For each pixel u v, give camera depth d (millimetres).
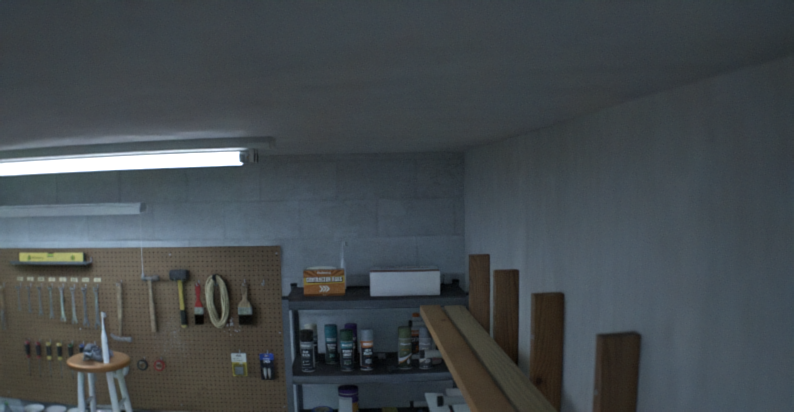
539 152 2014
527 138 2155
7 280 3296
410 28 687
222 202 3403
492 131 2119
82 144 2062
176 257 3374
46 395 3342
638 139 1264
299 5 579
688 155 1051
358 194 3455
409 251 3489
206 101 1207
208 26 634
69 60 725
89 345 2866
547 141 1922
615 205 1401
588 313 1583
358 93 1189
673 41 714
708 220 987
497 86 1121
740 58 783
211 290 3349
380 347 3500
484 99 1300
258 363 3433
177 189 3379
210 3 550
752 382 837
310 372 3077
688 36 683
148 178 3363
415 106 1410
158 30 630
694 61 829
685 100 1050
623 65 890
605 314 1465
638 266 1278
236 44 729
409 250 3489
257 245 3427
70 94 987
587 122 1565
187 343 3398
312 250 3450
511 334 2311
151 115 1376
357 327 3486
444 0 577
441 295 3117
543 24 664
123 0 510
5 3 460
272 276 3419
